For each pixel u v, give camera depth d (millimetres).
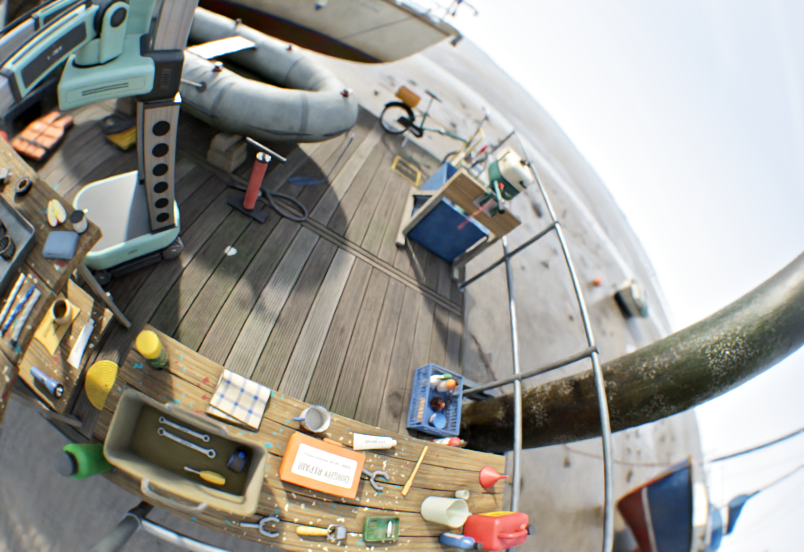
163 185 827
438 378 1652
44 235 320
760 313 560
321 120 1547
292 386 1318
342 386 1479
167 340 670
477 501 996
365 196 2396
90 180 980
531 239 1986
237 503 506
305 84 1829
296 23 3106
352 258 1973
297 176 2035
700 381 756
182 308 1148
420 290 2225
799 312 365
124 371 542
